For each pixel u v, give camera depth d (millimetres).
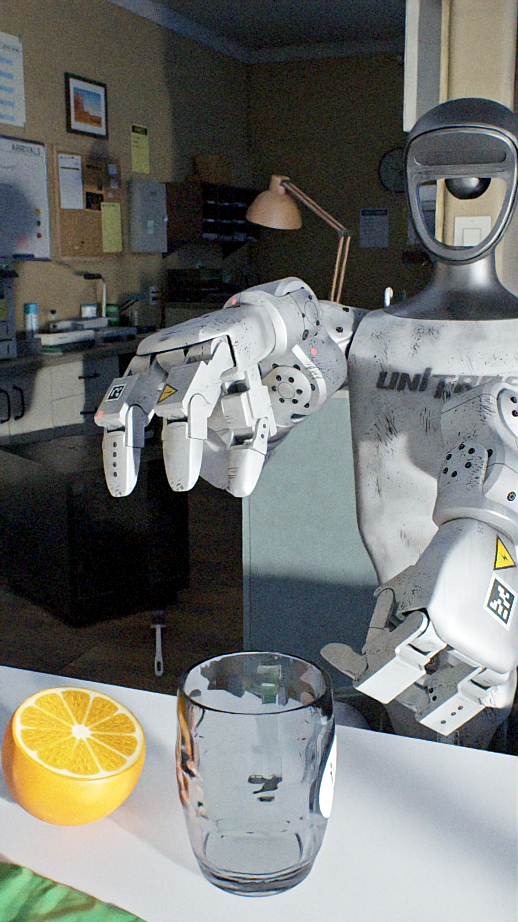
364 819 695
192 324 653
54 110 5145
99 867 641
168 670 2859
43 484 3179
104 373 4662
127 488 637
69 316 5410
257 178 7498
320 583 2204
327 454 2140
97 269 5641
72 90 5262
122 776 660
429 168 895
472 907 600
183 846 663
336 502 2153
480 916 592
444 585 579
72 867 641
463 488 624
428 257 7100
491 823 689
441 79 1907
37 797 647
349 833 678
